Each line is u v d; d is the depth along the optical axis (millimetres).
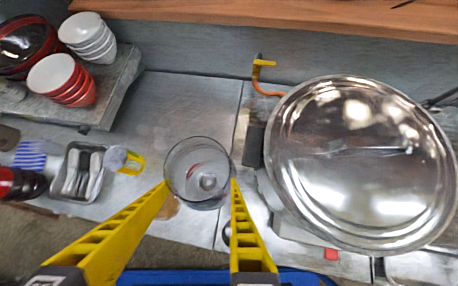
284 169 262
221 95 630
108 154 478
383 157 246
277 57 528
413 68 468
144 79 679
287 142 273
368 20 375
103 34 453
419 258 431
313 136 266
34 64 419
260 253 74
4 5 511
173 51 582
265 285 59
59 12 504
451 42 367
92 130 623
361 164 246
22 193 482
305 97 298
